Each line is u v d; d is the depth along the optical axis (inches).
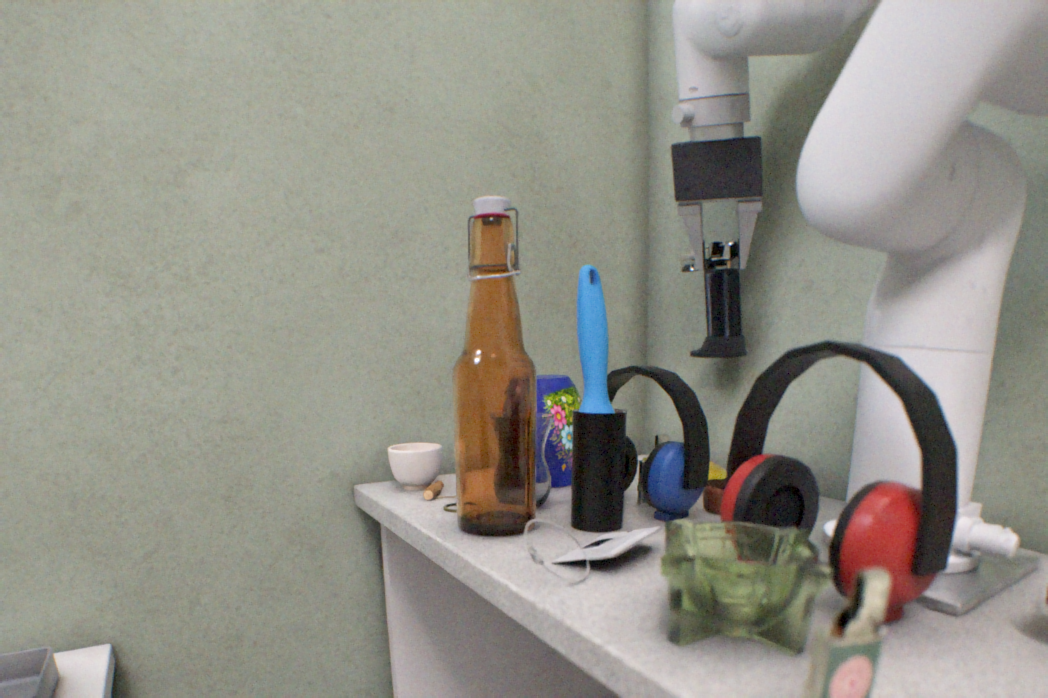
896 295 15.88
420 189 28.02
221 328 25.96
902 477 16.56
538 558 16.77
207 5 21.71
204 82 22.58
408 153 27.25
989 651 12.52
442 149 27.88
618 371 23.55
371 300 28.59
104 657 25.75
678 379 22.39
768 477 16.36
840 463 26.36
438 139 27.65
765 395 16.79
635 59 30.74
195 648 29.24
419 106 26.77
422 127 27.15
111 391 24.57
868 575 9.40
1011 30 9.99
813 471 27.72
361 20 24.44
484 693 35.93
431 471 28.32
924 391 12.53
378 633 33.54
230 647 30.04
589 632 14.25
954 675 11.63
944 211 13.49
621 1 29.38
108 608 26.85
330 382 28.83
